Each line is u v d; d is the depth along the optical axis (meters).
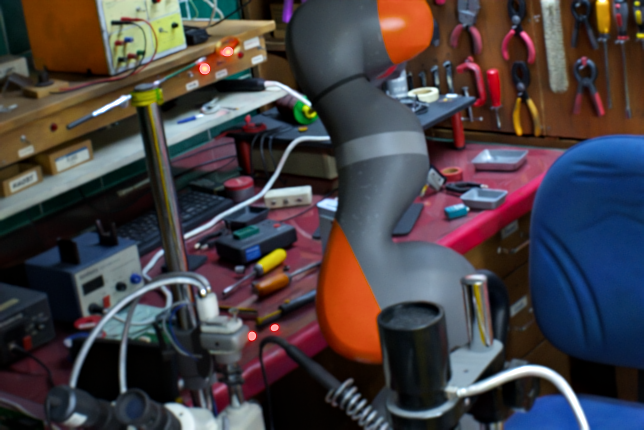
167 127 3.018
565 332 2.732
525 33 3.203
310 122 3.293
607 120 3.132
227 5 3.767
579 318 2.712
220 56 3.089
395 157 1.930
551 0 3.120
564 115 3.202
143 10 2.922
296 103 3.270
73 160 2.805
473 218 2.857
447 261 1.894
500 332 2.757
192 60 3.047
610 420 2.625
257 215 3.005
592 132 3.167
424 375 1.381
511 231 3.032
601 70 3.105
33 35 3.019
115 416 1.513
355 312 1.866
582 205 2.684
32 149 2.704
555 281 2.719
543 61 3.197
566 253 2.713
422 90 3.388
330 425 3.279
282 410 3.375
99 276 2.582
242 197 3.170
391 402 1.427
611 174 2.647
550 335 2.758
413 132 1.961
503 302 2.760
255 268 2.703
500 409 1.513
